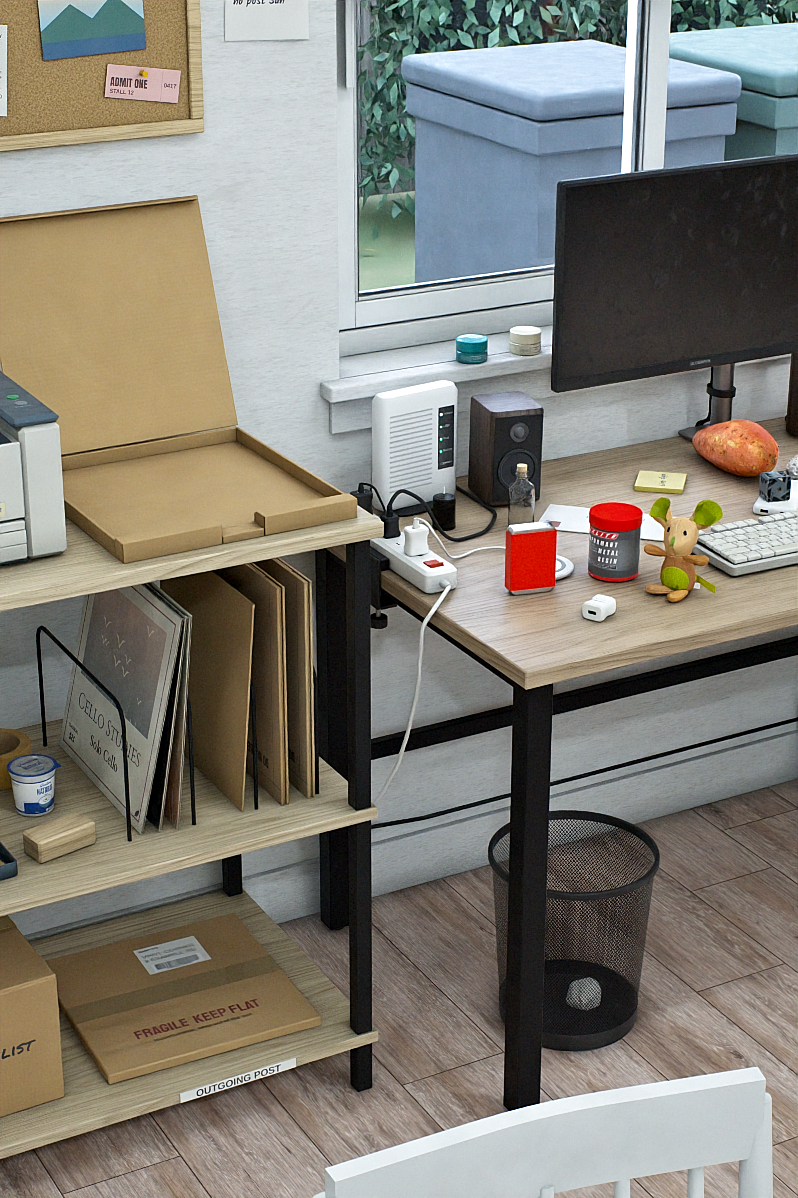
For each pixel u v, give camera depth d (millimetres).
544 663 2830
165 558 2736
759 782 4085
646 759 3929
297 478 3000
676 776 3975
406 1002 3425
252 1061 3105
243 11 3068
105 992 3239
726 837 3921
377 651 3566
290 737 3067
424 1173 1667
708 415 3683
